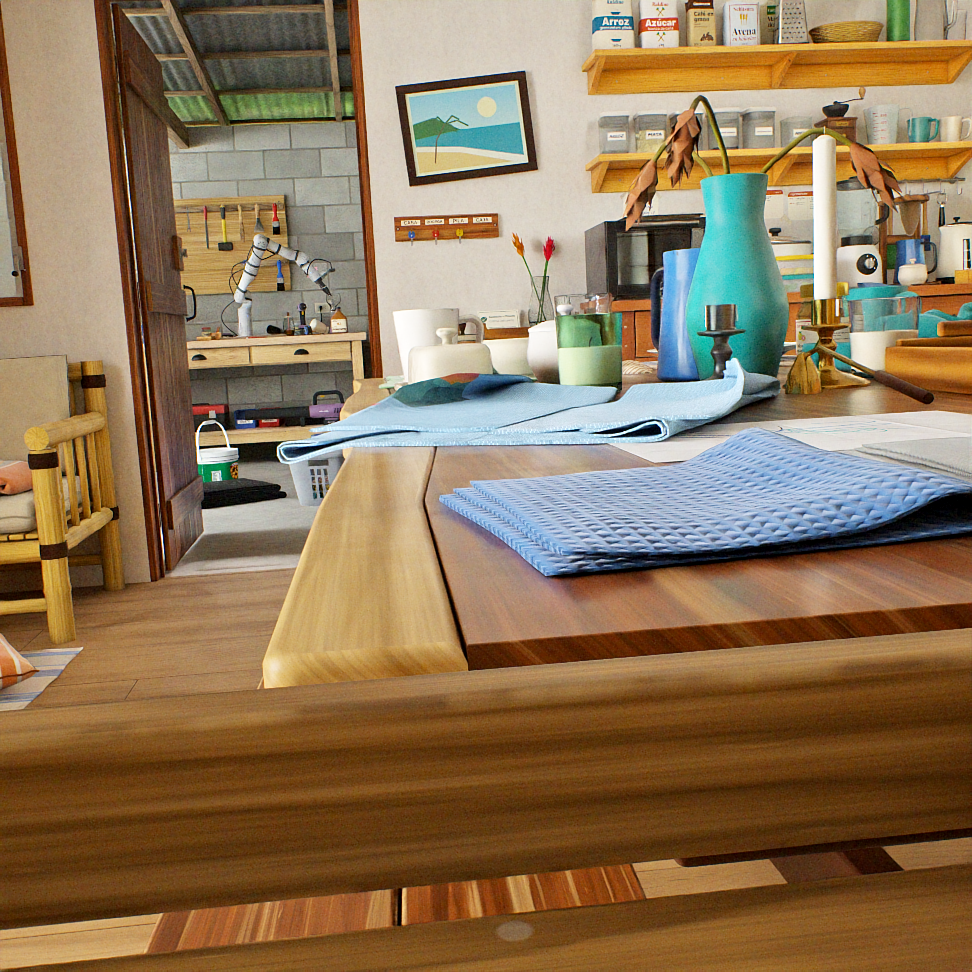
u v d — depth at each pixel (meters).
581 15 3.744
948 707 0.182
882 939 0.161
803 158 3.793
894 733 0.182
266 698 0.177
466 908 0.687
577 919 0.170
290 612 0.263
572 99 3.779
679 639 0.233
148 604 3.495
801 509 0.314
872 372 0.820
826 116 3.779
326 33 6.340
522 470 0.511
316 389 7.957
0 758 0.166
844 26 3.652
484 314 3.773
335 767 0.172
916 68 3.878
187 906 0.173
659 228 3.443
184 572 3.970
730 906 0.172
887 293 1.390
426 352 1.115
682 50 3.581
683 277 1.221
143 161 3.960
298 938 0.170
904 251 3.723
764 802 0.181
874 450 0.479
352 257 7.857
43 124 3.596
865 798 0.183
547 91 3.766
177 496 4.089
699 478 0.399
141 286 3.823
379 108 3.710
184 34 5.892
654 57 3.618
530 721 0.174
